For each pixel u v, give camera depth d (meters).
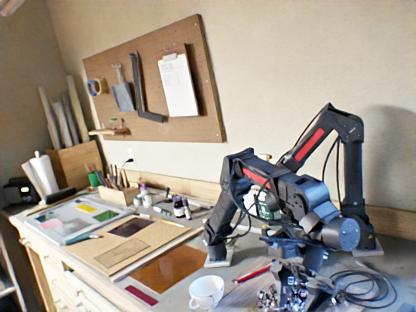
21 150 2.560
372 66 1.070
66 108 2.534
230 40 1.448
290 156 1.086
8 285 2.293
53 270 1.835
